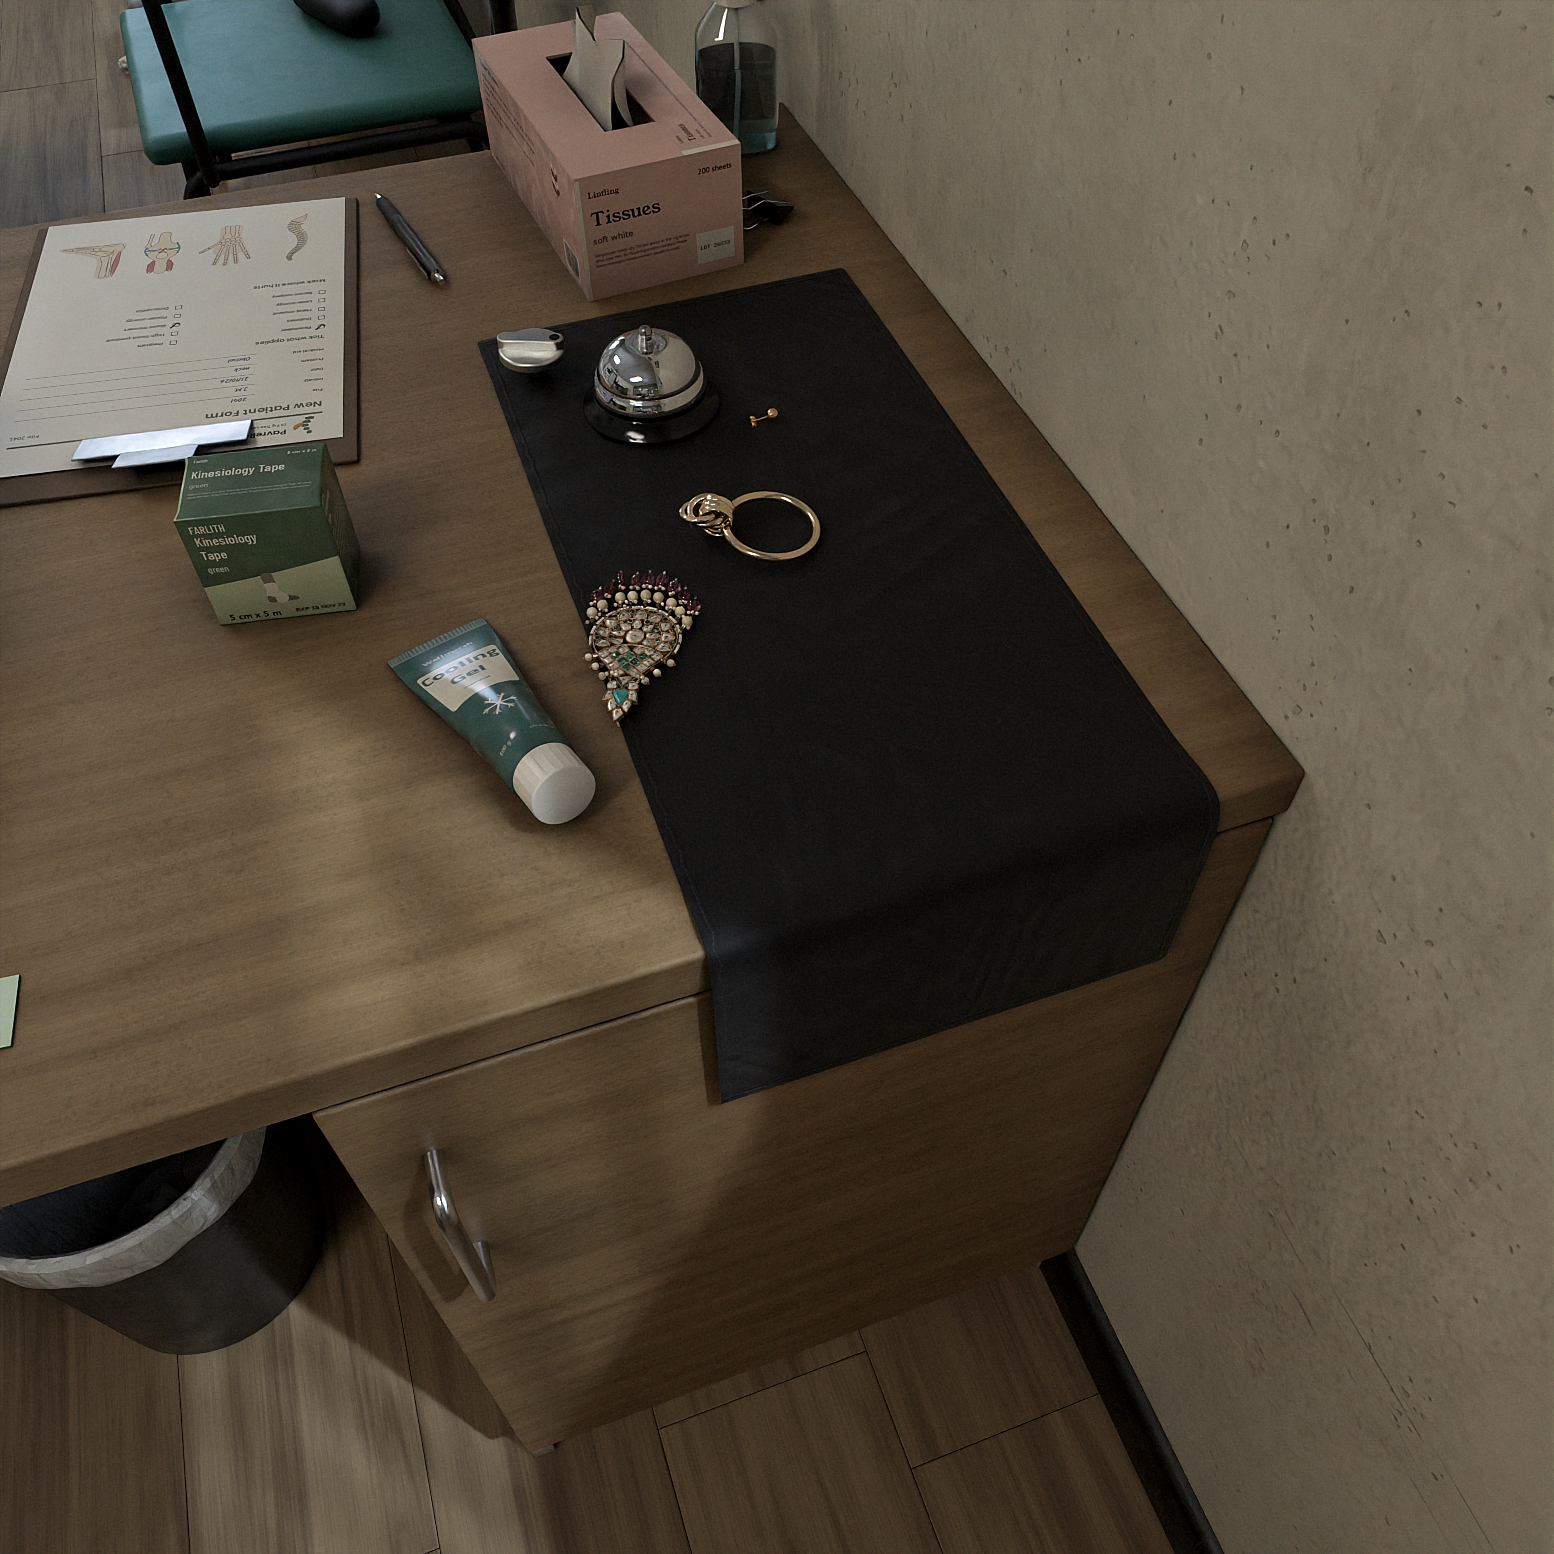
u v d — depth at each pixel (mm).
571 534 752
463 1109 608
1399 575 546
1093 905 653
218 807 630
